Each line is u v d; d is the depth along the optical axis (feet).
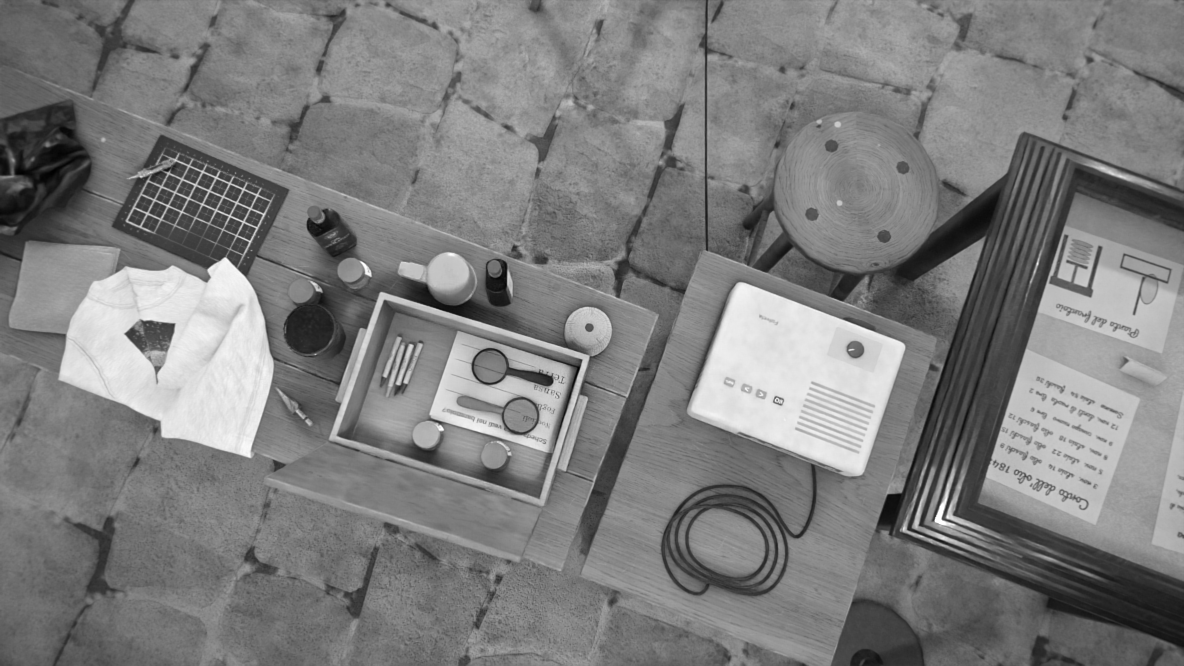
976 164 8.667
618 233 8.498
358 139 8.574
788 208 6.069
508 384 5.418
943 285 8.492
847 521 5.617
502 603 7.995
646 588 5.533
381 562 8.021
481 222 8.484
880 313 8.440
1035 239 5.674
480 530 4.351
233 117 8.584
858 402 5.420
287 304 5.506
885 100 8.746
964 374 5.708
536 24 8.779
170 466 8.098
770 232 8.527
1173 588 5.343
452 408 5.391
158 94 8.595
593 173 8.575
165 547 7.998
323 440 5.393
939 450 5.636
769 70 8.766
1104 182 5.717
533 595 8.011
